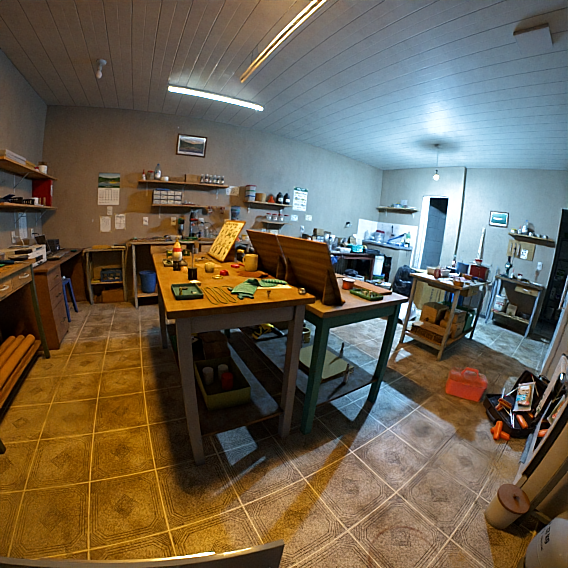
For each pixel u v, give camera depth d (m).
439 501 0.850
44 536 0.488
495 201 3.418
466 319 2.539
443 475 0.994
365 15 1.095
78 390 1.339
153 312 2.864
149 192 3.103
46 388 1.257
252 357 2.156
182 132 3.082
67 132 2.268
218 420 1.114
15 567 0.210
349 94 2.238
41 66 1.304
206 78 2.052
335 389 1.451
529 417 1.186
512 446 1.096
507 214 3.265
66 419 1.080
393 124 2.797
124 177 2.860
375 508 0.859
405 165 4.583
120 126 2.617
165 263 1.523
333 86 2.120
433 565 0.570
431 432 1.320
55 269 1.763
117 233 3.014
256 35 1.409
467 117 2.090
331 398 1.364
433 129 2.645
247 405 1.252
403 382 1.890
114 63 1.566
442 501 0.847
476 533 0.655
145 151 2.904
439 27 1.032
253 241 1.774
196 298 0.924
